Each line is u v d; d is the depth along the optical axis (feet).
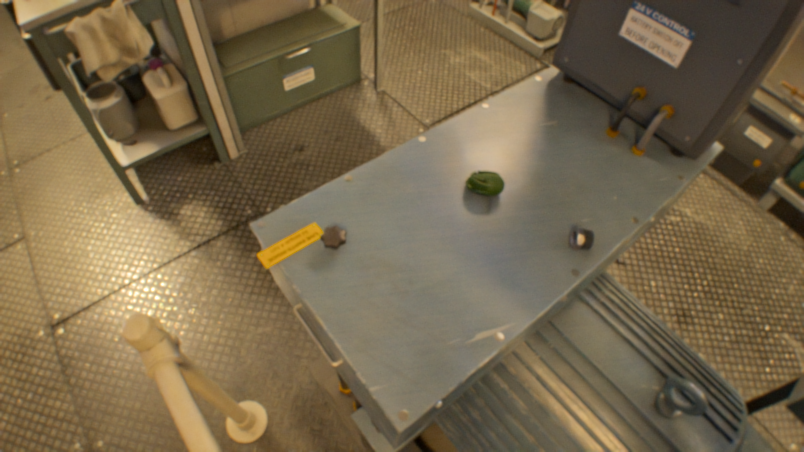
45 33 3.631
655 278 5.304
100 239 5.427
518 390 2.551
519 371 2.570
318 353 4.653
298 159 6.348
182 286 5.076
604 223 2.251
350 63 7.073
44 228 5.500
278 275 2.358
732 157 6.171
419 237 2.167
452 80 7.579
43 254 5.260
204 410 4.258
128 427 4.111
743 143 5.821
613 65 2.552
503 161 2.498
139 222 5.604
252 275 5.193
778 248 5.626
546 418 2.449
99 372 4.421
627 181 2.436
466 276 2.042
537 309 1.951
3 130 6.655
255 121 6.664
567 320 2.623
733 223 5.869
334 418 4.265
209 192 5.935
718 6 1.907
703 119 2.257
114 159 5.098
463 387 2.071
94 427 4.084
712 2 1.920
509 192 2.359
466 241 2.161
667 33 2.184
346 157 6.398
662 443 2.209
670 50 2.218
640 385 2.384
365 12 8.911
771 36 1.778
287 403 4.336
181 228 5.567
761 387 4.458
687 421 2.257
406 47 8.157
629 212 2.301
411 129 6.797
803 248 5.638
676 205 6.031
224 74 5.800
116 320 4.785
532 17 7.777
